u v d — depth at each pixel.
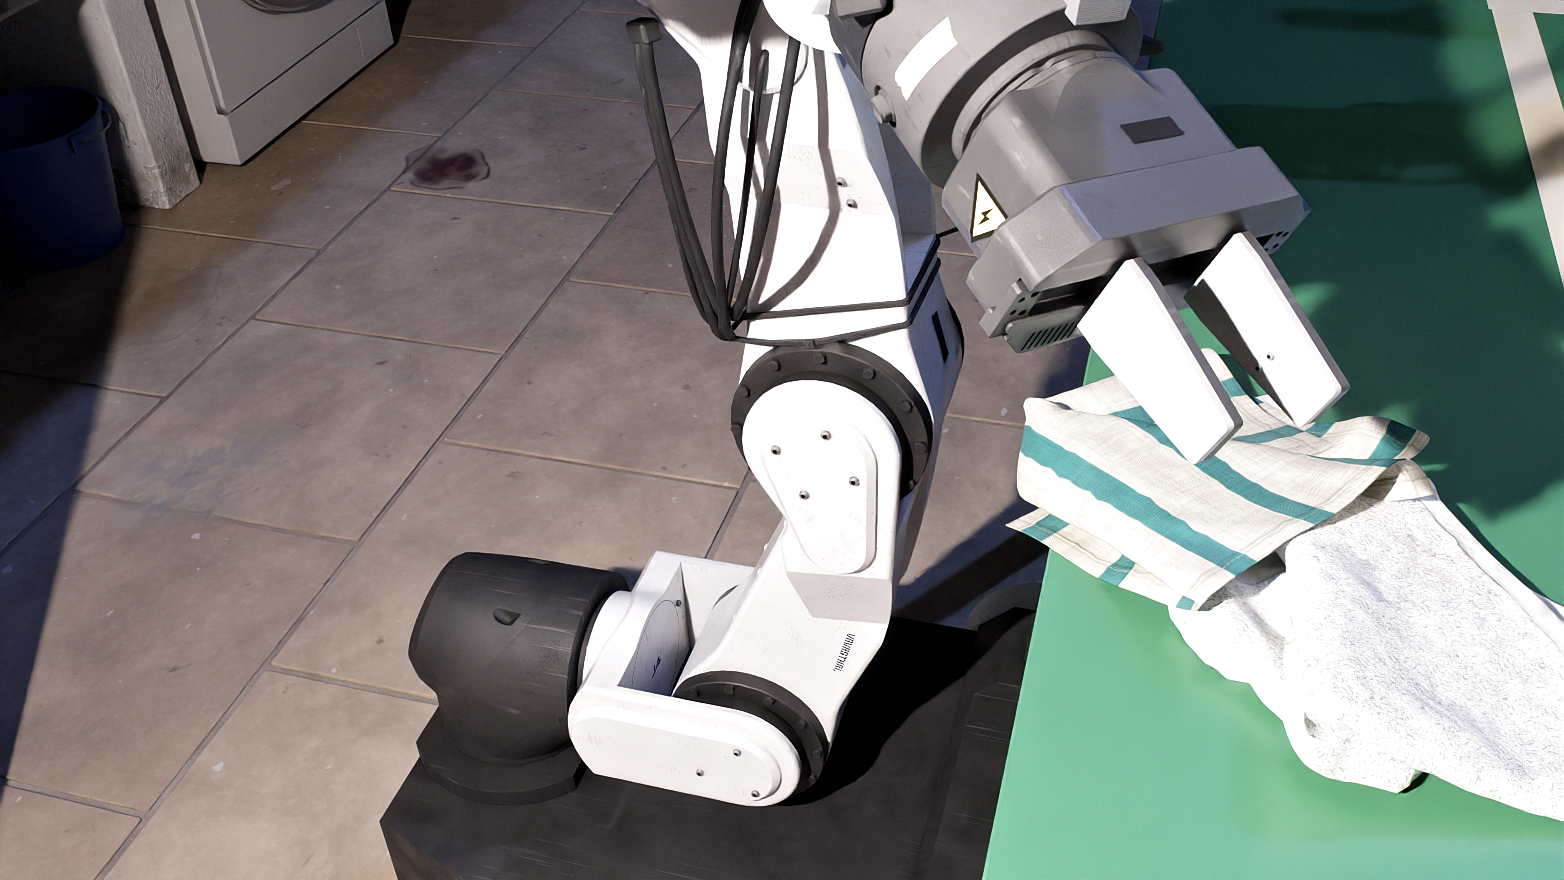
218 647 1.751
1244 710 0.606
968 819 1.278
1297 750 0.561
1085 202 0.434
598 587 1.295
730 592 1.307
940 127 0.486
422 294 2.383
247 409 2.140
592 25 3.282
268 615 1.792
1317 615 0.578
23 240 2.440
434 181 2.698
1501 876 0.538
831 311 0.963
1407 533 0.658
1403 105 1.054
